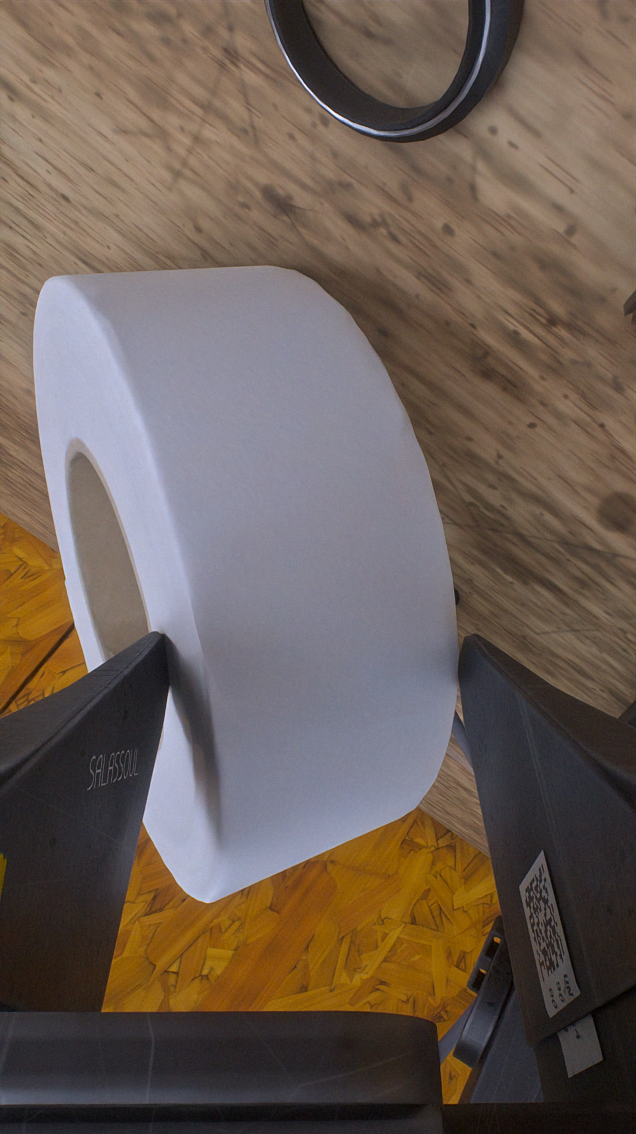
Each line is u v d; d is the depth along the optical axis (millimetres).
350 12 138
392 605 142
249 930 485
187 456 128
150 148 190
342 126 157
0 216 247
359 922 508
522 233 154
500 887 127
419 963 512
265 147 171
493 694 127
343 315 159
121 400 134
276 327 150
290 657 133
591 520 211
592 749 90
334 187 170
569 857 94
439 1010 506
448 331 185
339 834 167
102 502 220
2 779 79
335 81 145
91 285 152
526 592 256
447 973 515
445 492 236
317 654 136
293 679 134
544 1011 106
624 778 80
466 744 314
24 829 83
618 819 79
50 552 524
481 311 175
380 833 532
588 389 176
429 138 142
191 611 125
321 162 166
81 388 162
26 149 214
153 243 217
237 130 172
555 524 220
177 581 128
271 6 133
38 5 173
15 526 522
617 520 205
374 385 149
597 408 179
